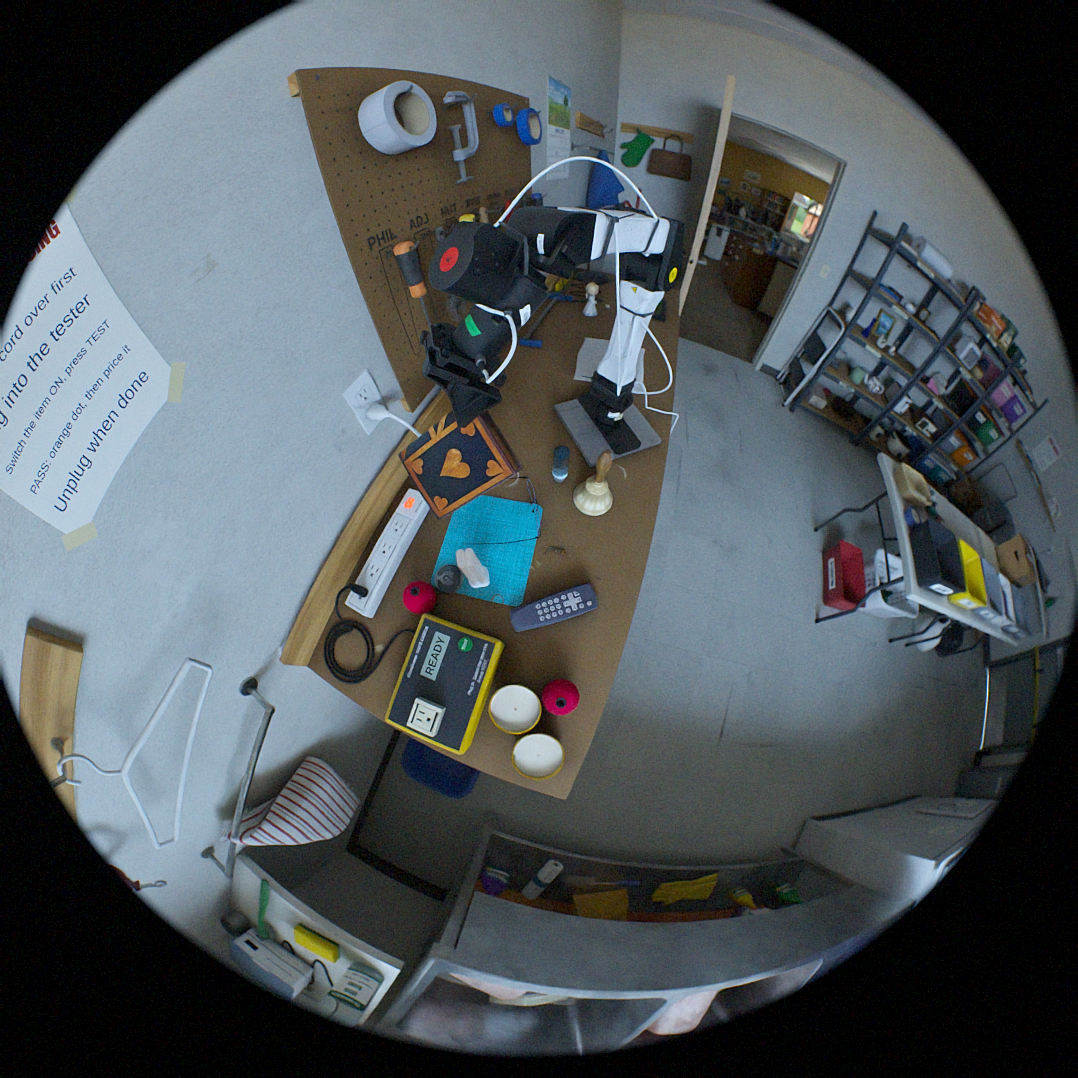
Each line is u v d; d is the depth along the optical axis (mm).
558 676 466
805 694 1048
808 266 1283
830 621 1216
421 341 316
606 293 1097
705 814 830
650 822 850
